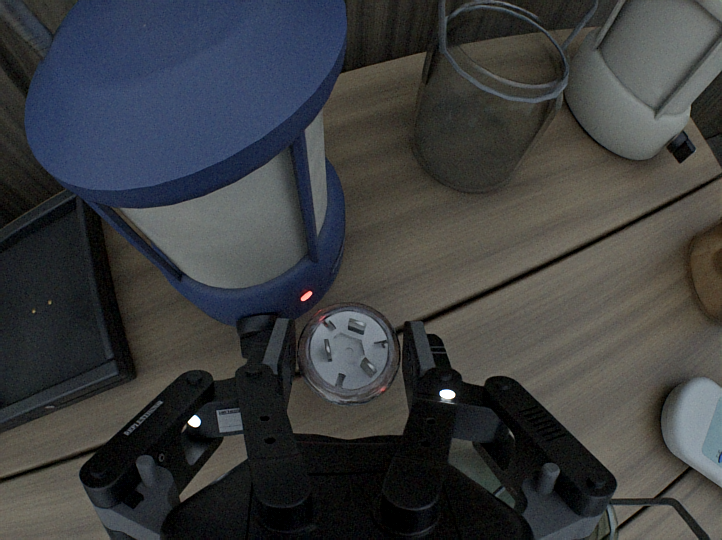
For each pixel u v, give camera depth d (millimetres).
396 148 276
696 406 215
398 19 323
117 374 207
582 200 273
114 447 101
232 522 86
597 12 391
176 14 84
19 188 298
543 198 272
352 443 114
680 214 277
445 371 142
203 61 81
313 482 100
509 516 89
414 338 167
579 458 103
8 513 199
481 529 86
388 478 91
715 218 279
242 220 133
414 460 97
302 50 92
